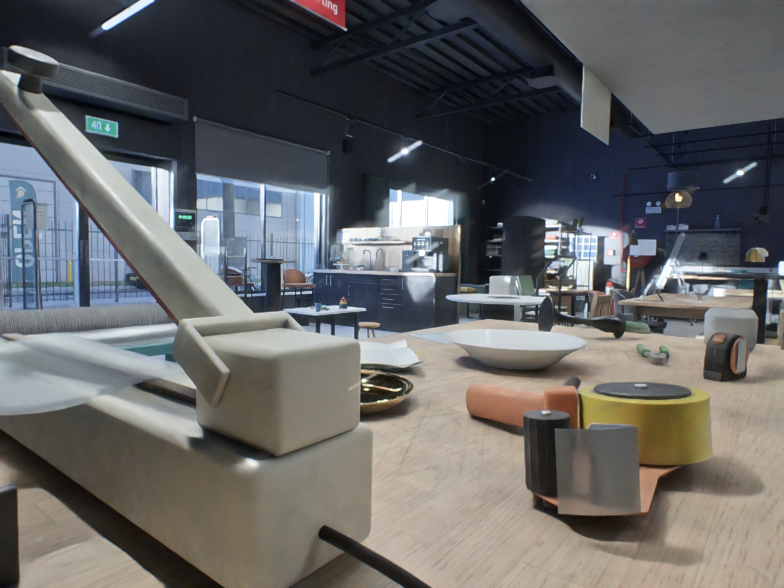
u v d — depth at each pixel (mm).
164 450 268
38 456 419
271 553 230
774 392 685
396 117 10144
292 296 8271
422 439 477
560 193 11884
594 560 286
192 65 6697
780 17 624
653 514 340
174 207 6519
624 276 11086
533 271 7972
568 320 1158
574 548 297
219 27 6974
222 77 7053
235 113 7247
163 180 6602
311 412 245
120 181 388
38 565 271
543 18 638
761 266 9576
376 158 9731
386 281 7517
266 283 7256
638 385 433
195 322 268
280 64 7822
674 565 282
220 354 253
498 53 8569
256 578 226
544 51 6345
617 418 401
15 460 410
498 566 278
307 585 259
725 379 740
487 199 13060
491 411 514
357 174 9335
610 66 787
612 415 404
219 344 255
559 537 309
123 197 366
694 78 830
